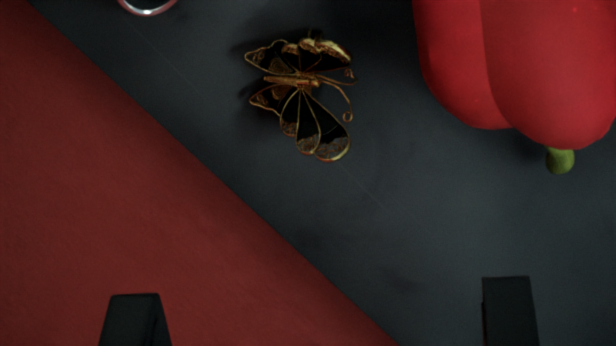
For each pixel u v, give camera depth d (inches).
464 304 19.42
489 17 15.49
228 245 18.52
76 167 17.26
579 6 15.11
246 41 19.21
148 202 17.88
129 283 16.05
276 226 19.90
